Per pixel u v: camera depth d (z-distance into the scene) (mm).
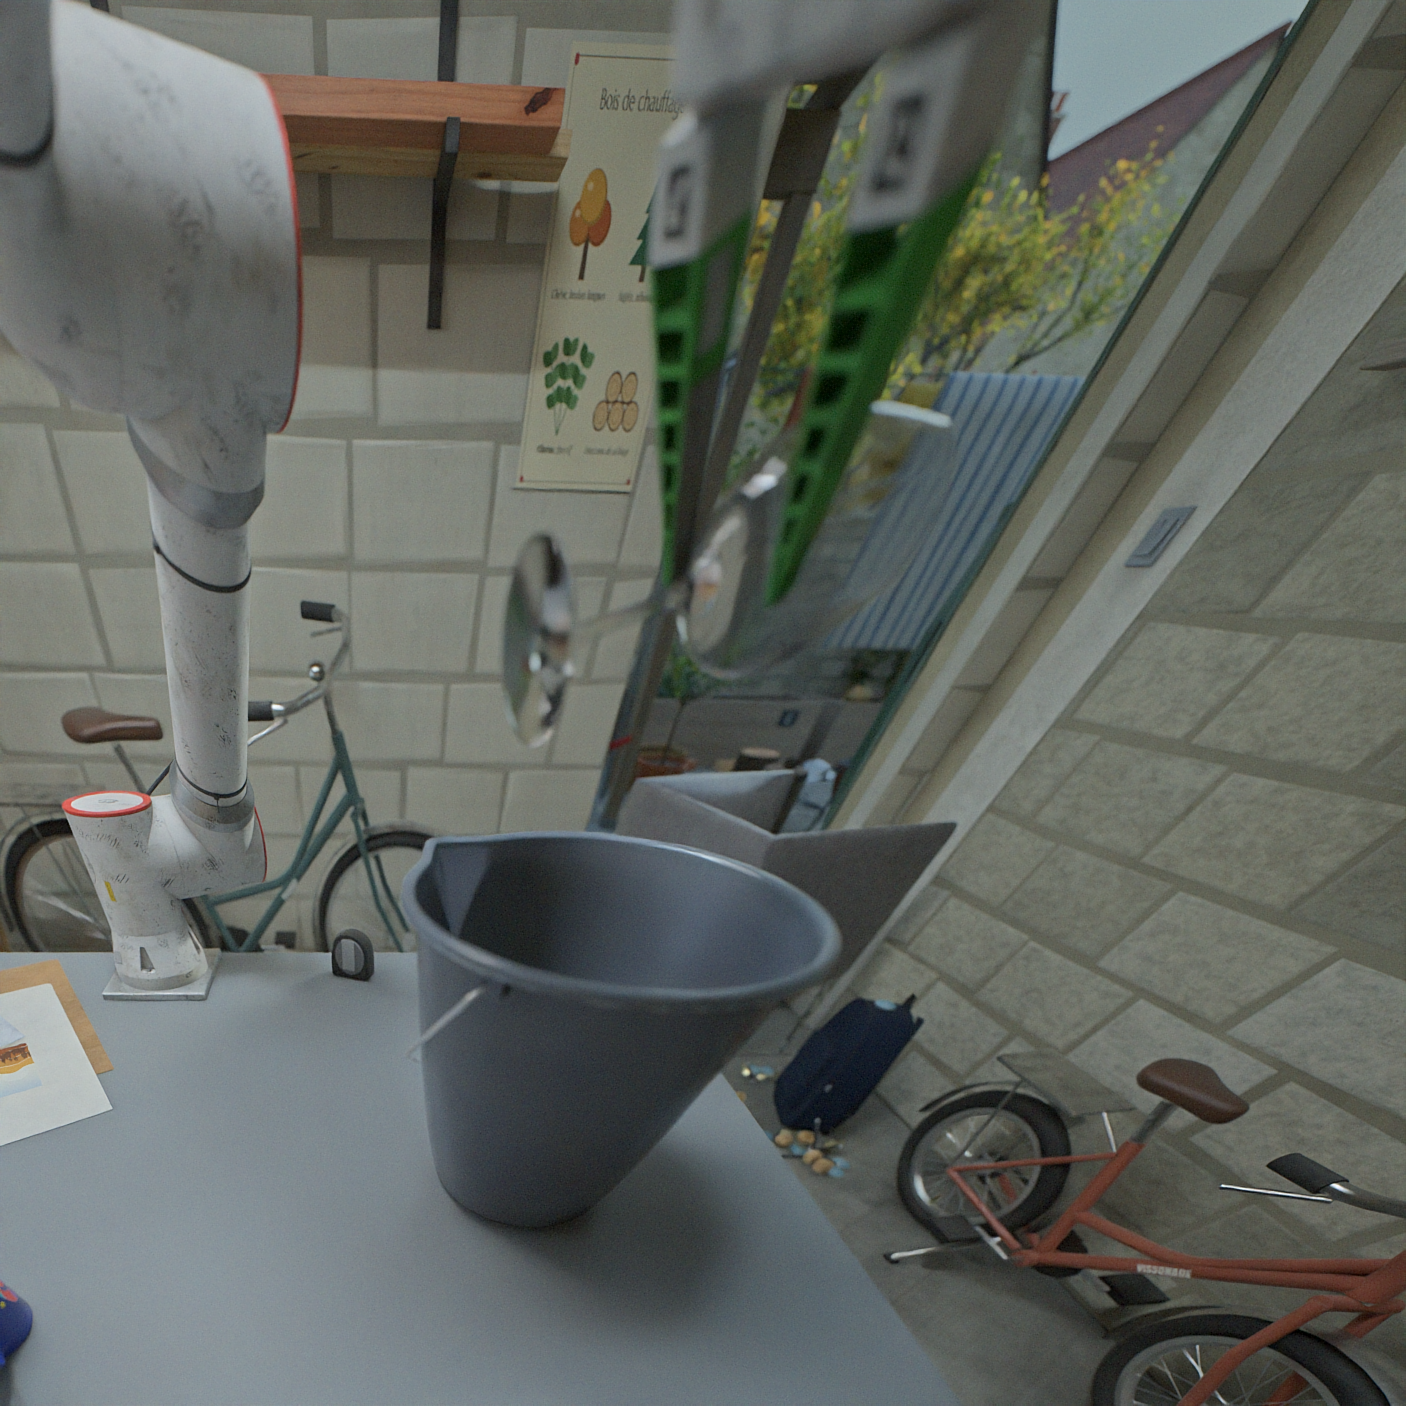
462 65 877
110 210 293
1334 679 969
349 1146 598
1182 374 1115
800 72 164
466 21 852
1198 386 1123
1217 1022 1107
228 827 675
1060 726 1354
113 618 1365
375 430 1152
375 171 920
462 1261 500
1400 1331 913
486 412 1136
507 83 888
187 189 301
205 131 296
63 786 1403
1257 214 985
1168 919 1172
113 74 276
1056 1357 1231
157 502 425
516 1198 465
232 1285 480
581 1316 465
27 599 1336
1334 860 971
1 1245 504
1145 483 1200
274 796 1677
